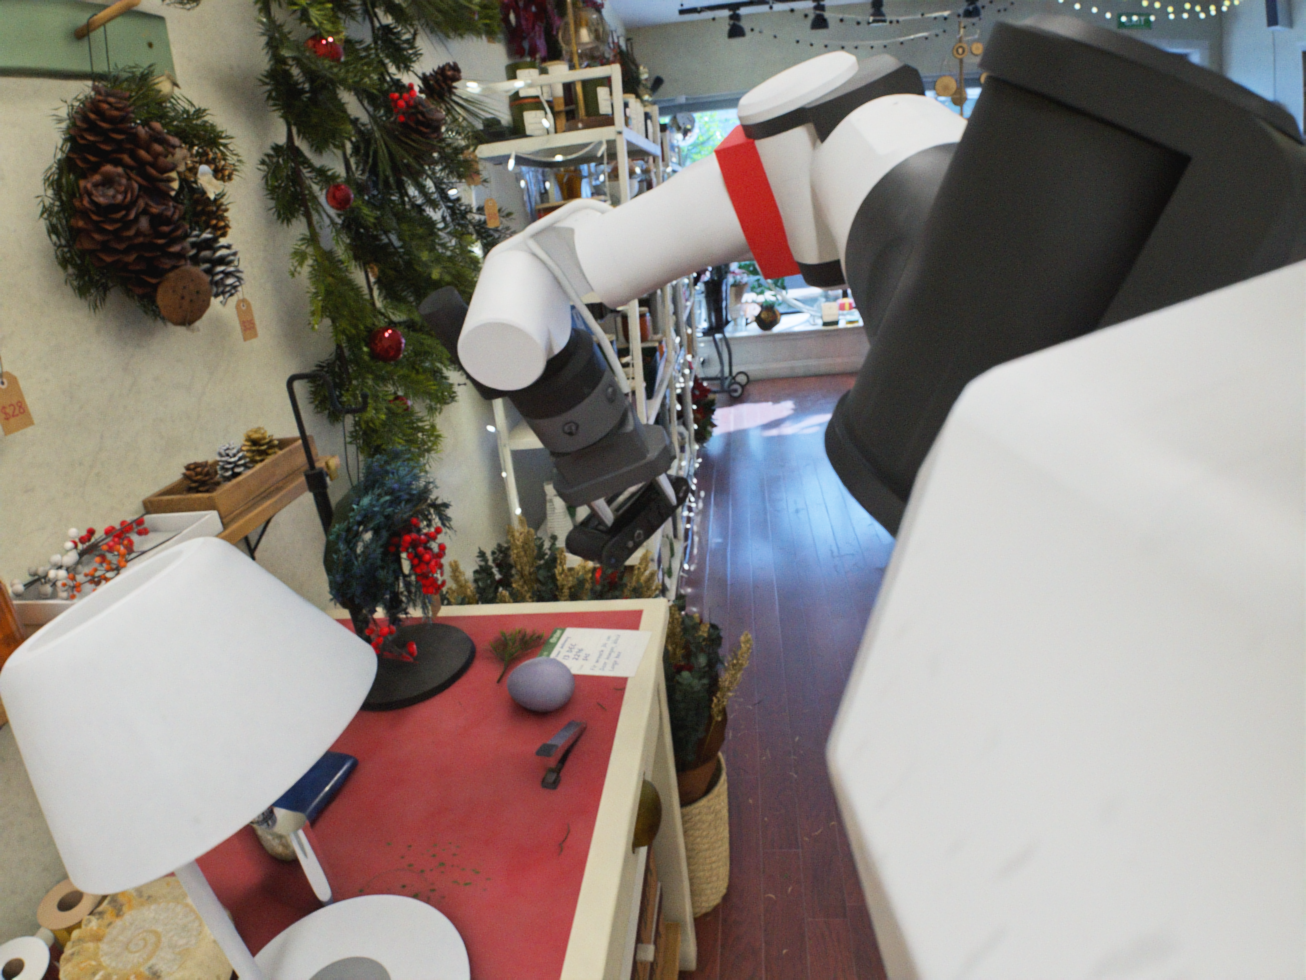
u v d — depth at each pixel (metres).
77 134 0.584
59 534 0.651
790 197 0.439
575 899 0.569
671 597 2.266
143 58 0.731
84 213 0.610
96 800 0.293
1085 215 0.166
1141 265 0.151
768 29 4.712
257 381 0.971
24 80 0.591
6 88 0.571
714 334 4.577
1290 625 0.053
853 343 4.979
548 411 0.590
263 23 0.799
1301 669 0.050
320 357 1.127
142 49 0.728
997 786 0.075
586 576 1.478
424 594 0.872
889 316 0.230
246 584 0.358
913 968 0.077
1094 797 0.064
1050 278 0.177
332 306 1.014
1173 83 0.137
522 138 1.507
